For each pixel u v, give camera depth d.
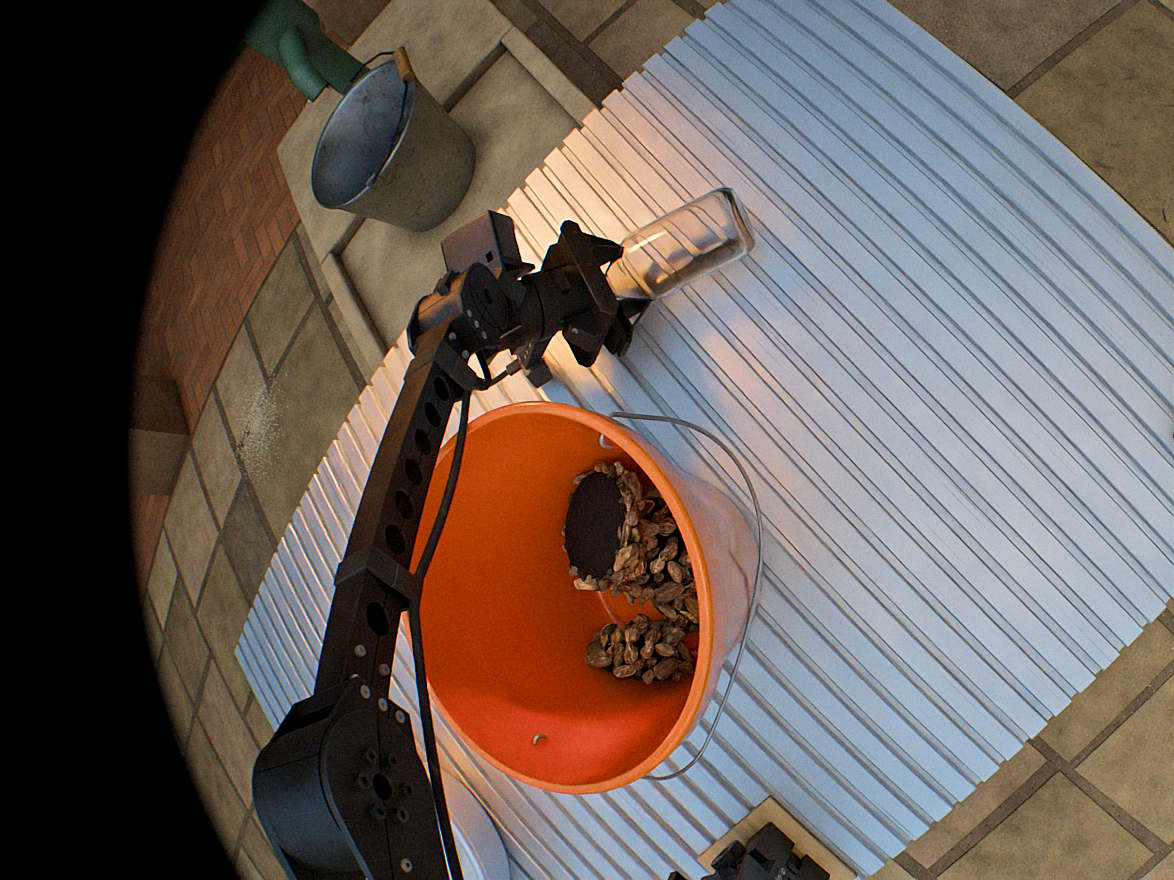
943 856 1.424
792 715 0.692
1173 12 1.524
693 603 0.655
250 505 1.463
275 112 1.538
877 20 0.740
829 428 0.707
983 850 1.421
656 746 0.434
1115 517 0.702
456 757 0.687
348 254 1.001
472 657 0.480
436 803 0.263
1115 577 0.699
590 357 0.648
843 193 0.719
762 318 0.725
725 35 0.744
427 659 0.430
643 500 0.575
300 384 1.481
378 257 1.000
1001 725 0.691
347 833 0.185
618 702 0.575
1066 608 0.697
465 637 0.482
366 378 1.479
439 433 0.400
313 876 0.196
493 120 1.011
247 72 1.557
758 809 0.677
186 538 1.456
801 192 0.720
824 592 0.700
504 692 0.490
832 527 0.702
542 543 0.606
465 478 0.467
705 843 0.684
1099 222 0.717
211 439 1.475
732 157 0.735
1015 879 1.417
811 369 0.711
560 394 0.710
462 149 0.951
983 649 0.707
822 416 0.707
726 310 0.713
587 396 0.709
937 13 1.519
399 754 0.239
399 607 0.307
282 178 1.520
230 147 1.537
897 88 0.726
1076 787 1.429
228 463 1.470
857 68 0.729
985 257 0.715
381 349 0.963
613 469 0.567
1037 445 0.705
